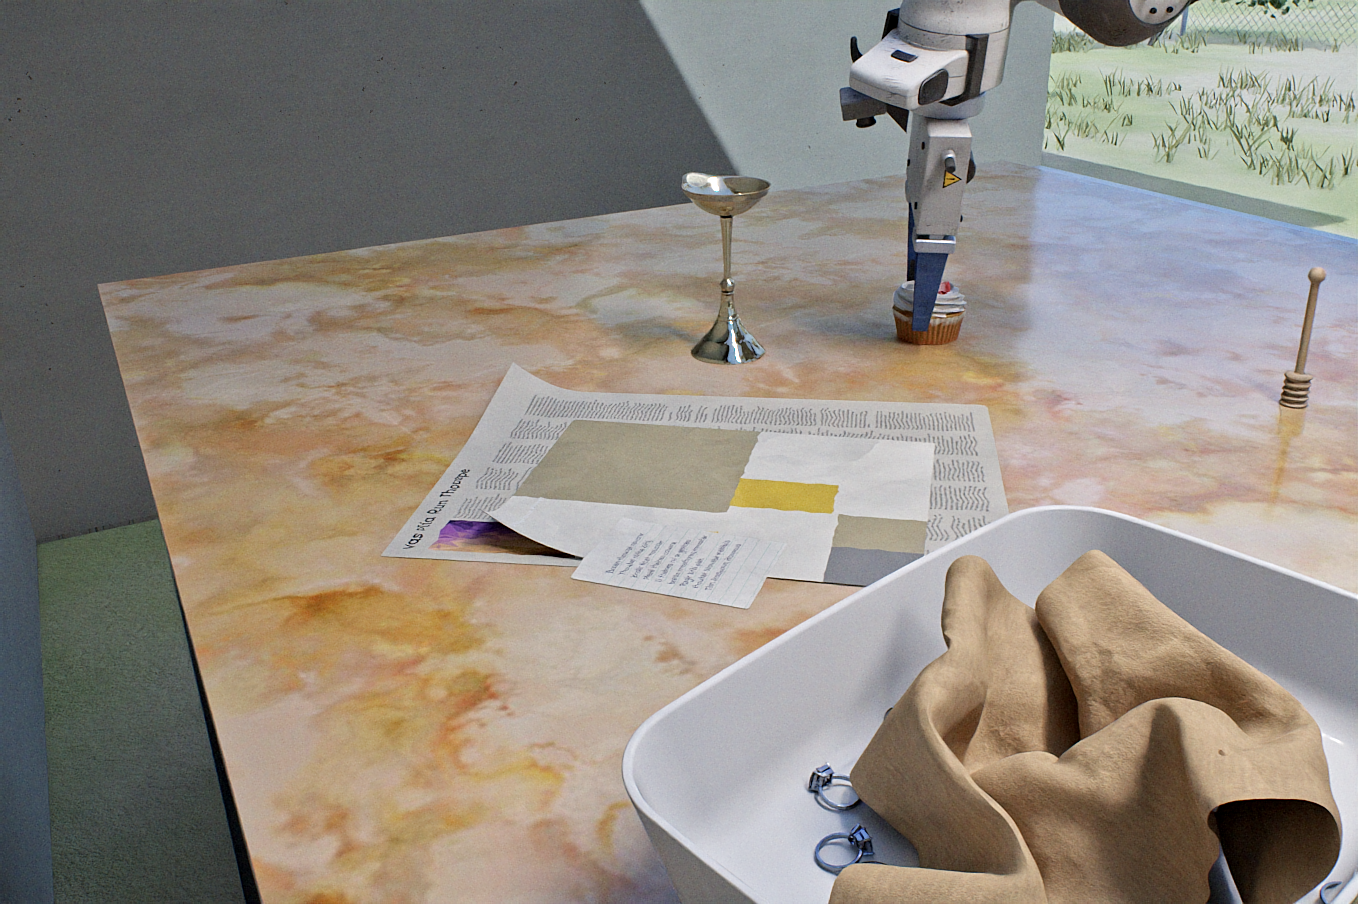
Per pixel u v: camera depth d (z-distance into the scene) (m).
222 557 0.768
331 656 0.663
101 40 2.485
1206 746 0.441
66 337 2.650
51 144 2.509
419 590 0.726
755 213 1.592
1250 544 0.755
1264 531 0.770
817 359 1.078
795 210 1.602
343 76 2.723
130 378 1.072
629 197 3.146
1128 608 0.545
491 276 1.345
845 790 0.543
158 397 1.028
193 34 2.557
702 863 0.421
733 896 0.414
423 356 1.108
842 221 1.541
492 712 0.614
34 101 2.468
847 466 0.869
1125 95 8.470
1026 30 3.538
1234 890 0.484
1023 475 0.852
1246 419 0.934
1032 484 0.839
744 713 0.528
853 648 0.576
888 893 0.441
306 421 0.972
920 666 0.607
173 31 2.538
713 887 0.425
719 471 0.866
